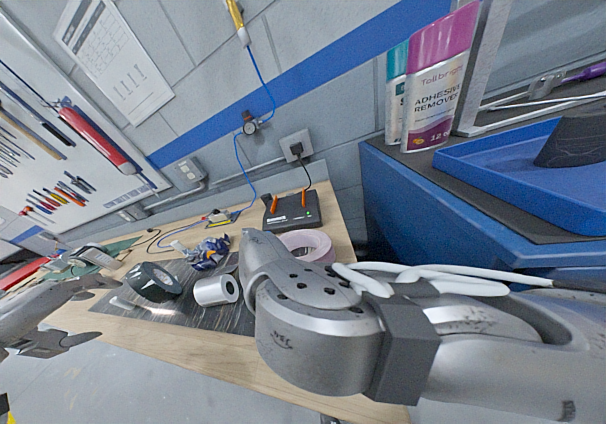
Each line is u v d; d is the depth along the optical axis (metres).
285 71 0.457
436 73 0.246
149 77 0.525
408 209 0.308
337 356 0.058
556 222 0.134
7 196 1.248
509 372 0.052
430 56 0.237
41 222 1.481
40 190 1.102
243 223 0.614
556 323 0.060
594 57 0.350
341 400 0.173
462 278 0.069
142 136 0.685
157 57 0.487
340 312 0.064
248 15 0.397
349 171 0.628
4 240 2.167
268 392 0.201
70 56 0.524
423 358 0.055
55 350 0.196
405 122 0.310
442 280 0.067
